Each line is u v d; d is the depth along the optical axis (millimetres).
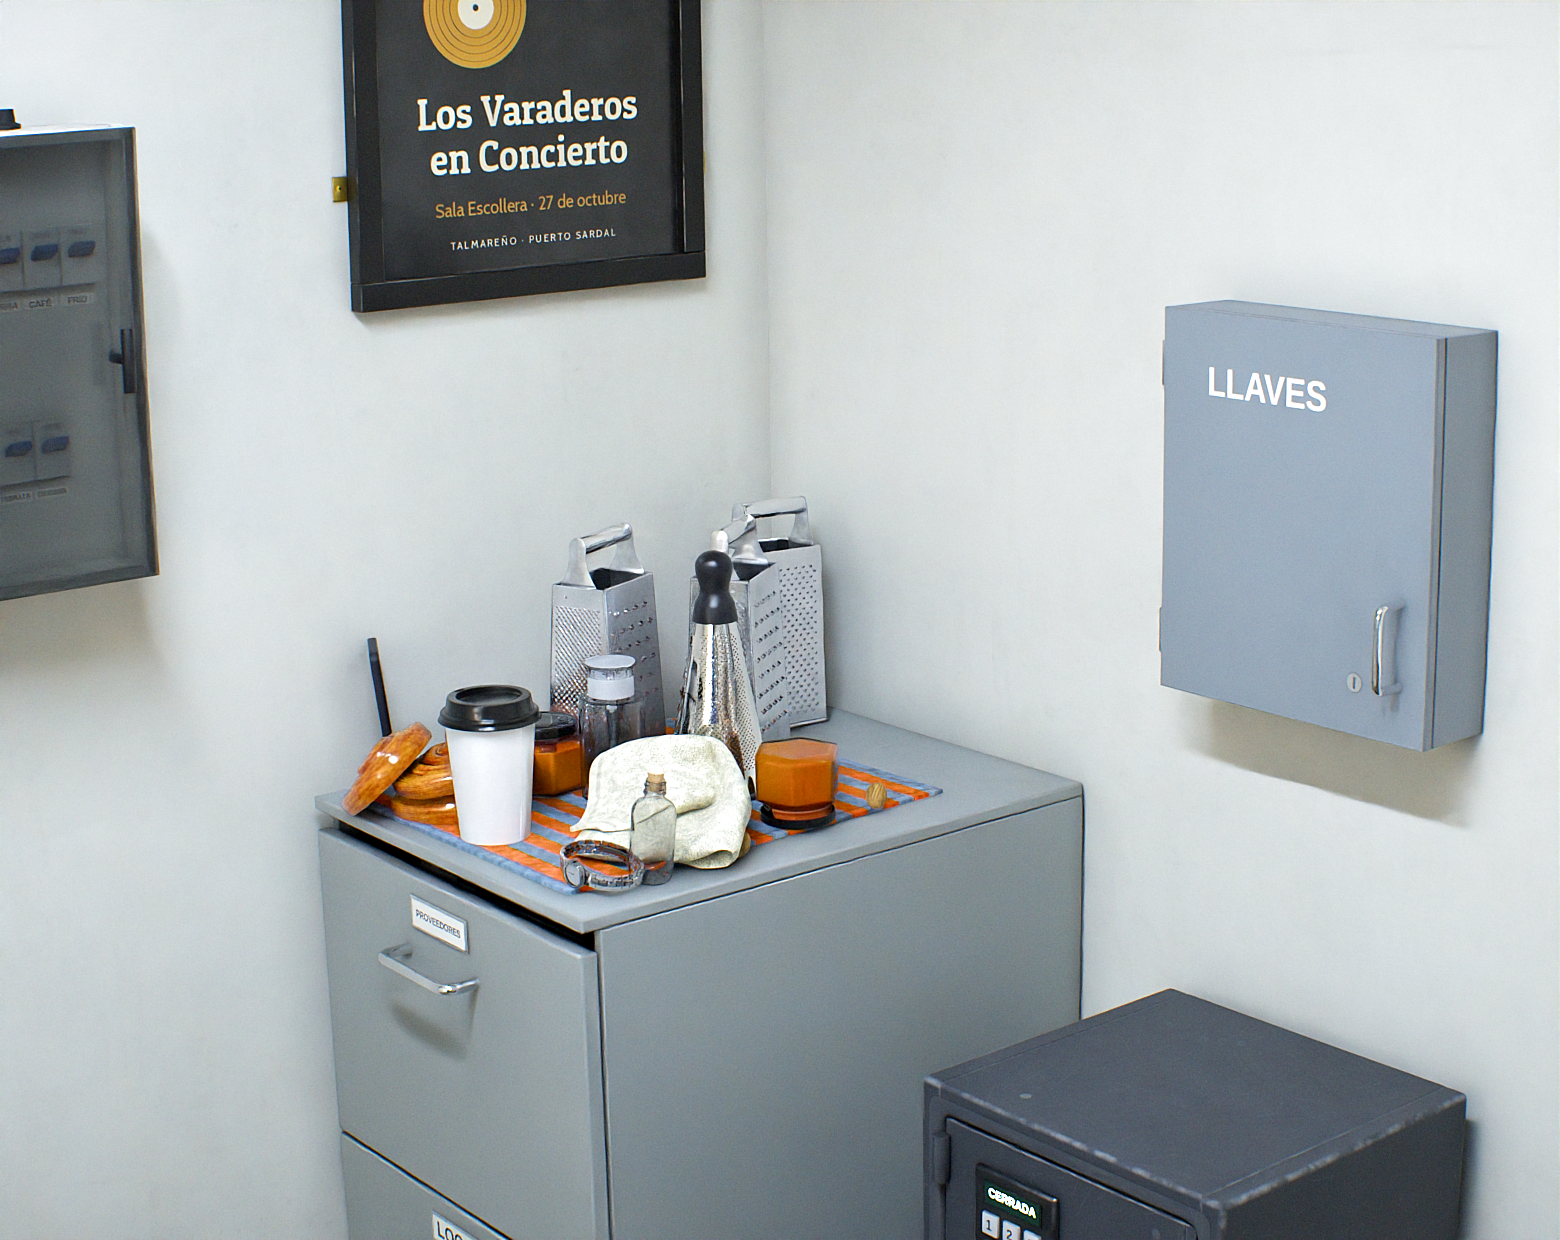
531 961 2273
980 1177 2225
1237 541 2253
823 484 2825
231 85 2405
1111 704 2527
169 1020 2516
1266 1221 2044
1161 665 2347
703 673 2504
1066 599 2555
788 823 2413
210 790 2509
